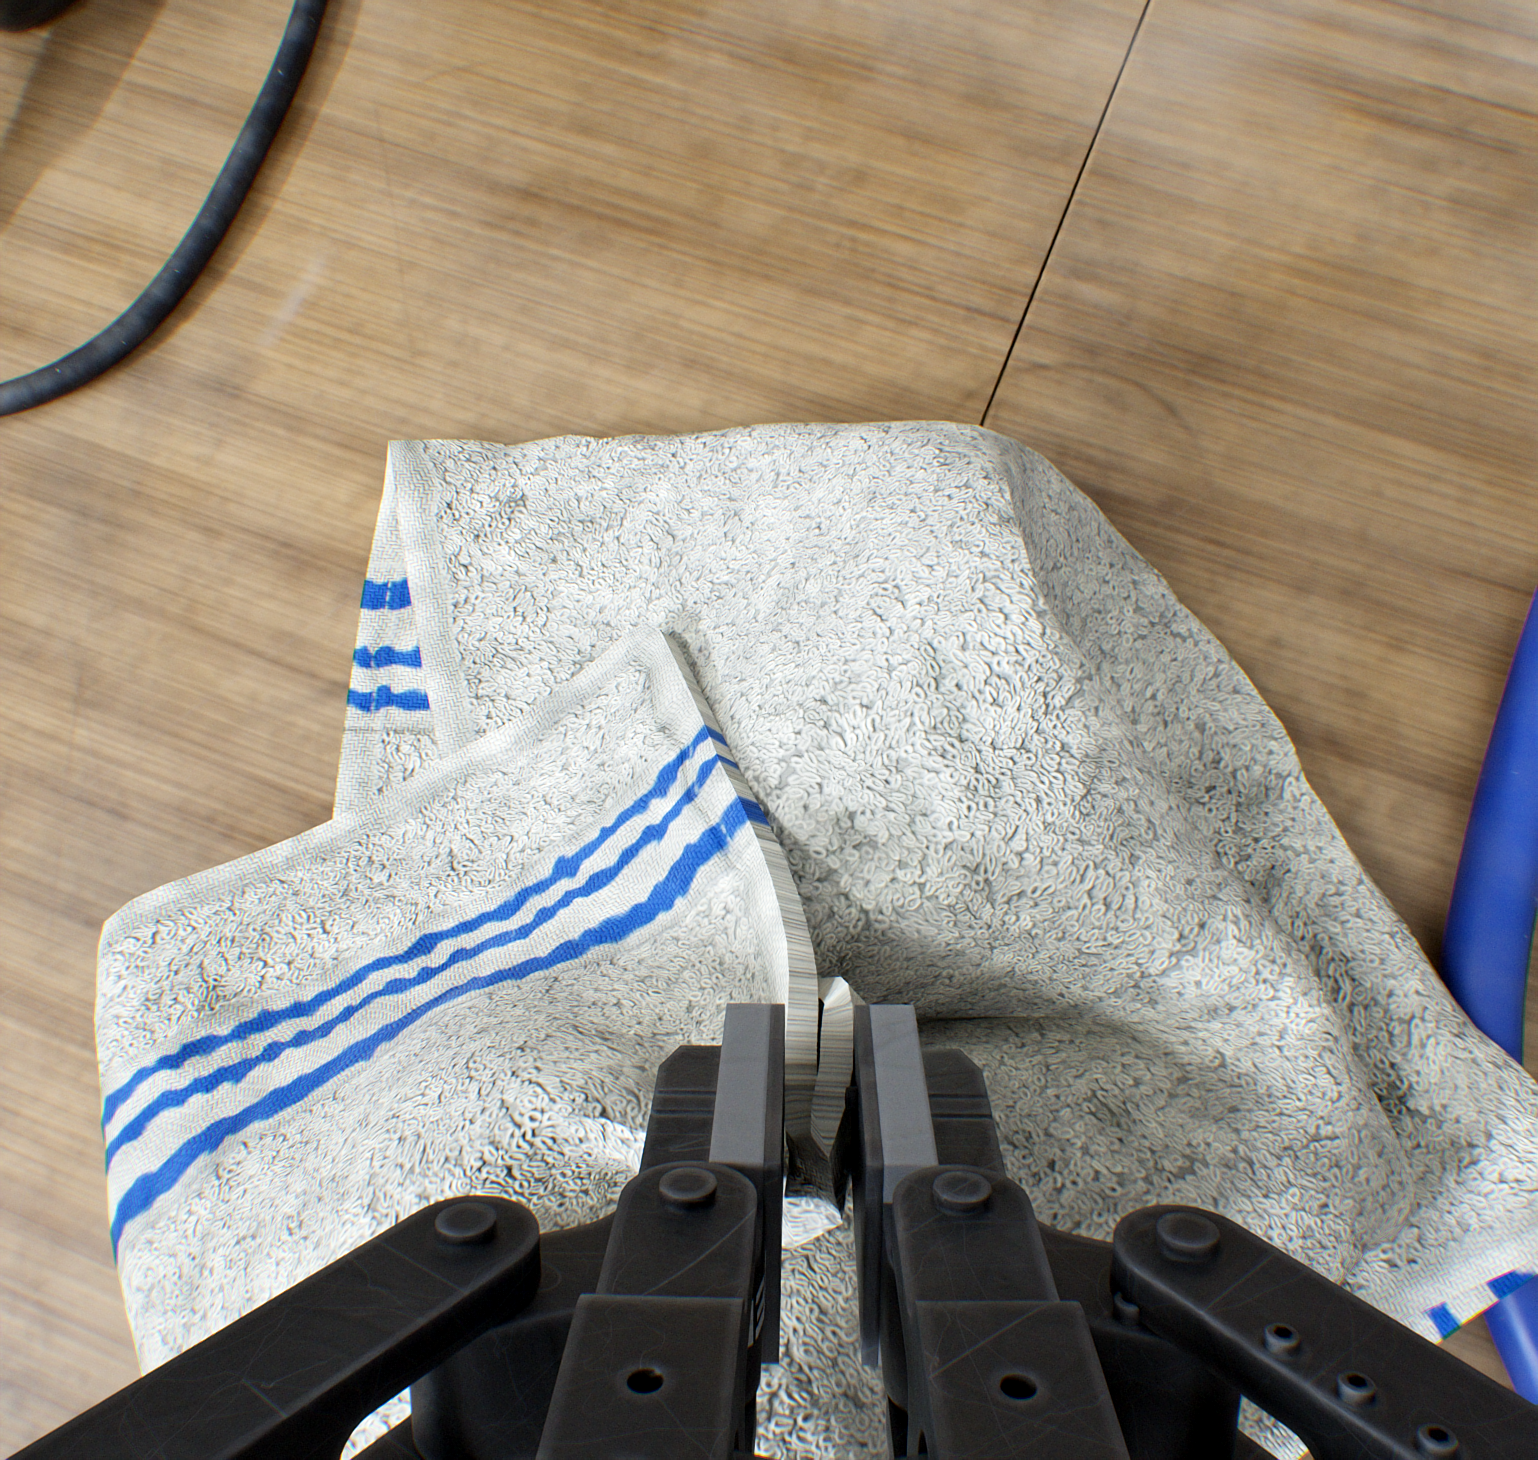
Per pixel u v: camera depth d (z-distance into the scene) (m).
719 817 0.226
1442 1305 0.241
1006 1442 0.099
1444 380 0.301
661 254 0.315
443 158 0.324
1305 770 0.278
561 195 0.320
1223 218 0.313
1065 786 0.221
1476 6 0.328
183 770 0.284
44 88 0.333
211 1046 0.241
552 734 0.266
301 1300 0.120
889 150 0.321
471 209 0.320
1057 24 0.330
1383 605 0.287
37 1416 0.251
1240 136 0.319
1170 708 0.272
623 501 0.284
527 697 0.277
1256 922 0.228
